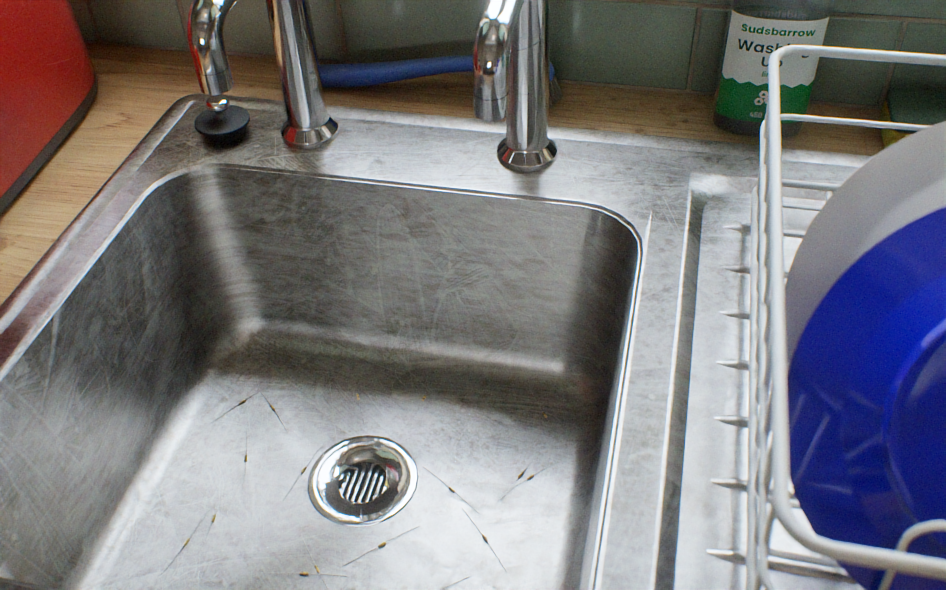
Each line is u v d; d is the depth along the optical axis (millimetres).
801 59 689
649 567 467
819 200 688
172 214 745
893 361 389
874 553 333
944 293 384
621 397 550
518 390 783
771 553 448
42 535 627
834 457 408
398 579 658
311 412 774
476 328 785
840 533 415
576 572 642
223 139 759
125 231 692
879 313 395
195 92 827
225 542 685
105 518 689
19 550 606
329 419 767
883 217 435
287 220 759
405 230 738
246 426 765
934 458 387
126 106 814
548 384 785
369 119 779
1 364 586
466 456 735
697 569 472
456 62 776
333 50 845
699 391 558
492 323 778
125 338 702
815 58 691
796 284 453
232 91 826
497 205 703
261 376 805
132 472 719
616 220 677
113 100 822
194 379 795
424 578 658
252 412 776
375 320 806
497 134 756
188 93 826
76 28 783
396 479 720
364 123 775
